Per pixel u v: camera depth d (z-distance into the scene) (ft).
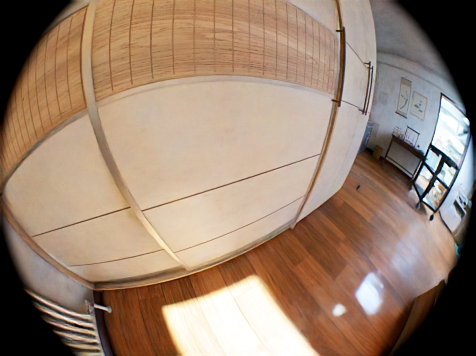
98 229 0.906
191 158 0.979
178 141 0.862
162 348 0.783
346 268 2.001
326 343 0.730
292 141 1.398
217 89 0.783
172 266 1.903
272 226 2.453
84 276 1.004
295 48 0.779
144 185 0.896
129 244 1.218
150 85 0.573
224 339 1.171
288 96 1.050
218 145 1.027
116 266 1.291
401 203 3.108
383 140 6.260
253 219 1.918
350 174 5.098
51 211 0.461
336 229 2.951
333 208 3.577
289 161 1.565
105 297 1.236
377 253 1.974
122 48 0.349
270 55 0.762
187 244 1.545
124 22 0.235
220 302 1.807
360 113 1.932
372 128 6.409
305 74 0.979
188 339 1.092
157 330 1.099
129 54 0.397
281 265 2.405
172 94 0.675
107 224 0.949
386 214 2.921
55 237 0.525
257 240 2.491
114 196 0.881
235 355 0.880
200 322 1.432
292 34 0.682
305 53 0.837
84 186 0.674
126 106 0.569
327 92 1.237
